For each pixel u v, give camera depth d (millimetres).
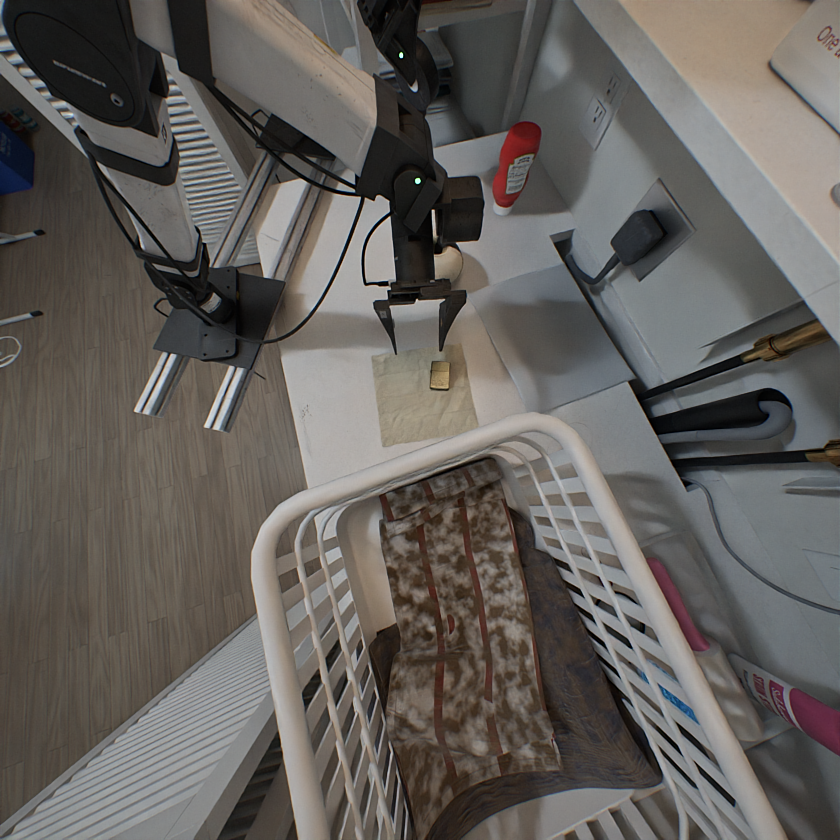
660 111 204
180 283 407
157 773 434
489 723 347
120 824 362
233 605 1232
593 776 345
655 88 203
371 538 466
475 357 556
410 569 449
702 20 202
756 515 468
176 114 1016
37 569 1264
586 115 541
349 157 272
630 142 484
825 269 154
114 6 169
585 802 358
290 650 245
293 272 605
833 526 382
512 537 440
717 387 468
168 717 601
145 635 1201
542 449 342
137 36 189
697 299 458
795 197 160
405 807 346
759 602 449
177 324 531
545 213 651
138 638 1198
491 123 840
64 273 1669
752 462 411
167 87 254
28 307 1608
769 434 363
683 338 496
